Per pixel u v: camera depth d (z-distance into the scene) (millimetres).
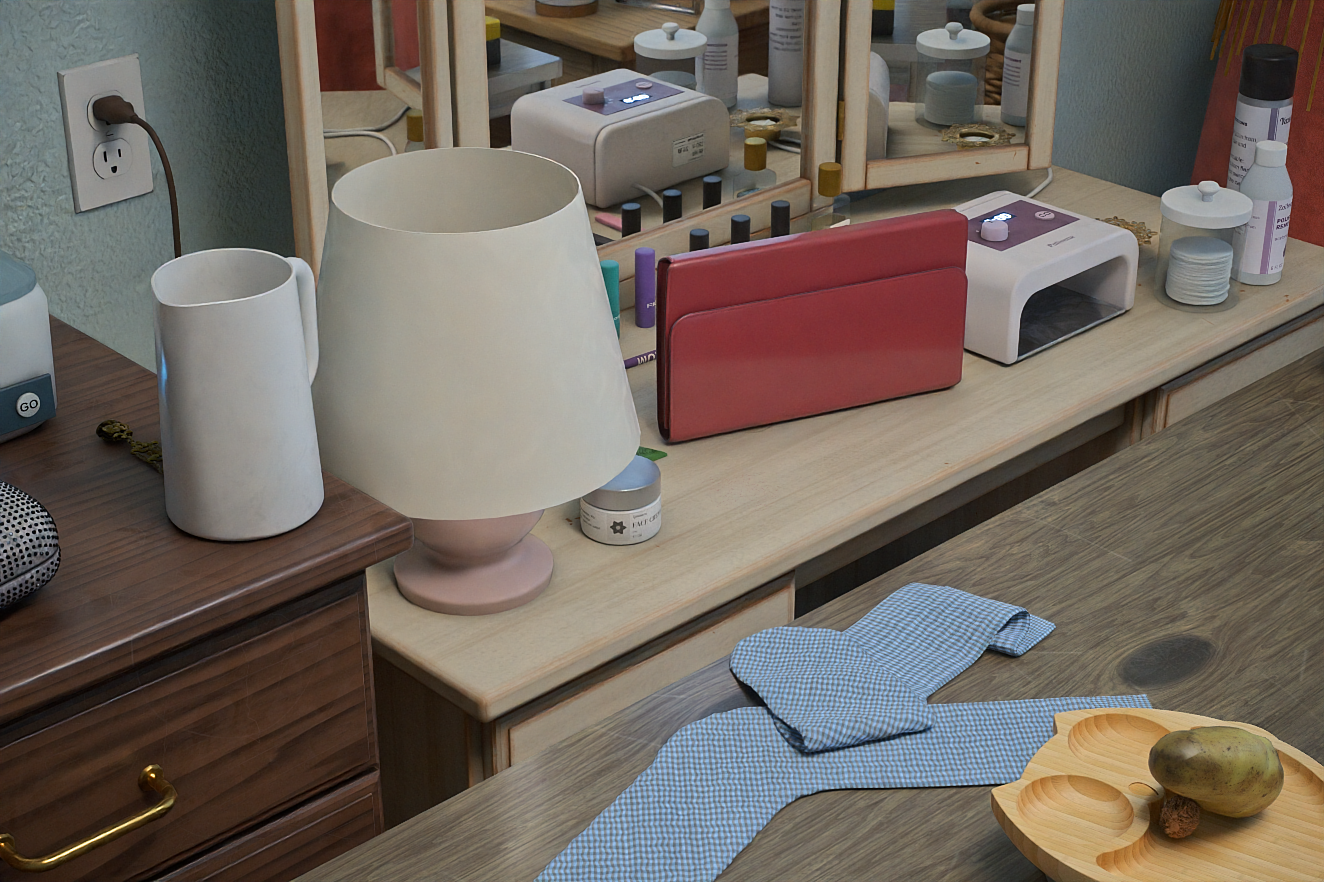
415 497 1491
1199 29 2764
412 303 1457
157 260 1807
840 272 1841
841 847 1303
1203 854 1234
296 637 1389
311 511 1395
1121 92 2691
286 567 1349
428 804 1632
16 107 1674
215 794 1385
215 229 1837
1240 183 2131
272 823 1437
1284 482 1710
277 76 1829
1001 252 1987
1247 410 1823
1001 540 1630
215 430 1339
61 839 1312
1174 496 1690
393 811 1675
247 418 1340
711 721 1414
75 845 1278
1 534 1271
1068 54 2589
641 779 1358
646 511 1689
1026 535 1637
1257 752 1213
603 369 1531
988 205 2092
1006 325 1962
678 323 1791
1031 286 1960
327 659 1414
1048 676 1466
